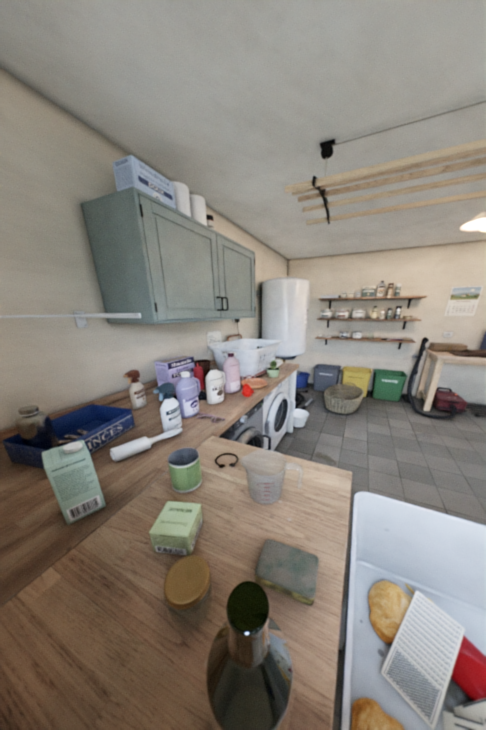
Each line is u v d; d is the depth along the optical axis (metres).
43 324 0.854
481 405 2.773
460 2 0.539
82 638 0.312
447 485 1.506
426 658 0.455
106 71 0.690
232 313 1.488
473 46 0.629
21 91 0.722
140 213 0.820
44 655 0.296
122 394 1.167
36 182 0.783
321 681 0.275
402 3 0.540
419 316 2.786
